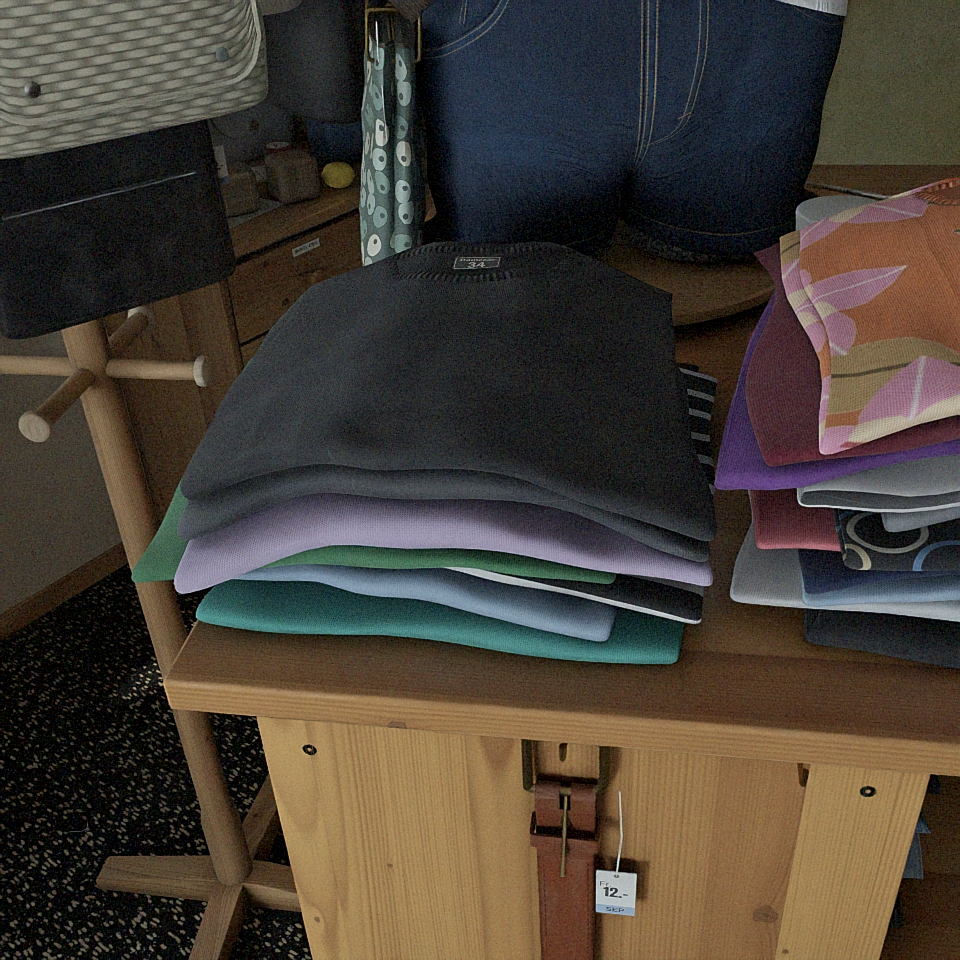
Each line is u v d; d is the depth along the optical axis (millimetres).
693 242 858
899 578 496
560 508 495
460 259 674
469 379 531
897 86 4015
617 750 546
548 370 551
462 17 765
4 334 970
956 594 494
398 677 521
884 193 1063
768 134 808
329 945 689
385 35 811
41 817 1967
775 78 776
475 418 499
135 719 2164
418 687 515
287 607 552
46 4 728
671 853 585
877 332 505
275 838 1903
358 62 1159
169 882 1785
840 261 579
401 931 667
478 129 806
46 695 2235
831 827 553
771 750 488
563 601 525
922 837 777
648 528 489
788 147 823
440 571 540
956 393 429
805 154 841
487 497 489
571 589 516
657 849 585
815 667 513
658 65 752
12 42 727
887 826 547
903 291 528
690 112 775
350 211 2316
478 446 483
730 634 536
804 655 520
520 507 503
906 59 3951
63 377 2311
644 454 516
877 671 509
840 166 1140
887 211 606
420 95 845
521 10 745
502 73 767
